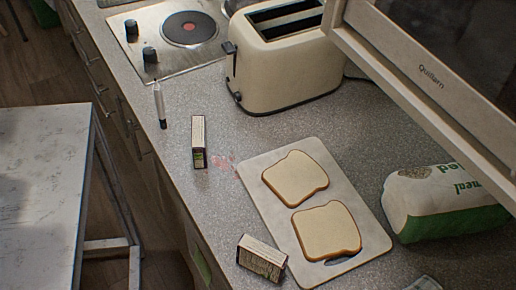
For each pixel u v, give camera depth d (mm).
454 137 480
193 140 841
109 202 1849
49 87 2240
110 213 1818
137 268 1536
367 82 1073
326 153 917
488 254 806
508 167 439
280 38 861
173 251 1730
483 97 433
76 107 1021
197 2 1229
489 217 761
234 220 821
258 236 804
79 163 926
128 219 1430
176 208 1215
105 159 1156
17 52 2388
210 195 852
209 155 911
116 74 1044
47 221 840
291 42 857
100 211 1821
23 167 912
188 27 1148
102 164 1183
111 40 1119
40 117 997
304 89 969
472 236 827
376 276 769
